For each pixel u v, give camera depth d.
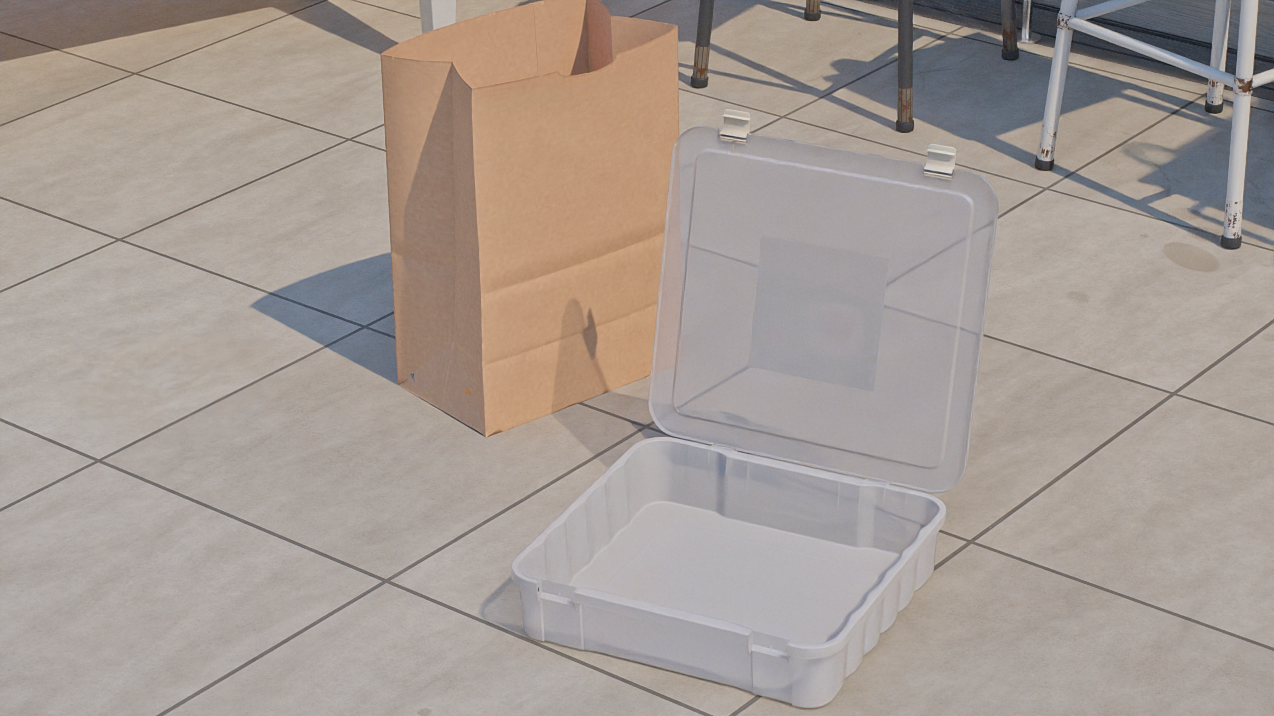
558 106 3.361
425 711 2.951
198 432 3.494
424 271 3.495
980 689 2.978
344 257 3.940
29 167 4.232
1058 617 3.101
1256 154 4.233
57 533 3.280
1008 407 3.532
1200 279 3.853
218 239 3.997
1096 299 3.801
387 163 3.460
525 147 3.358
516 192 3.377
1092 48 4.628
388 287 3.854
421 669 3.021
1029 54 4.606
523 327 3.457
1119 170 4.184
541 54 3.573
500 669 3.020
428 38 3.462
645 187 3.500
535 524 3.288
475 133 3.318
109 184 4.173
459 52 3.500
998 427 3.486
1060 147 4.263
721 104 4.427
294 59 4.616
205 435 3.487
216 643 3.070
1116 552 3.221
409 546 3.247
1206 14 4.623
